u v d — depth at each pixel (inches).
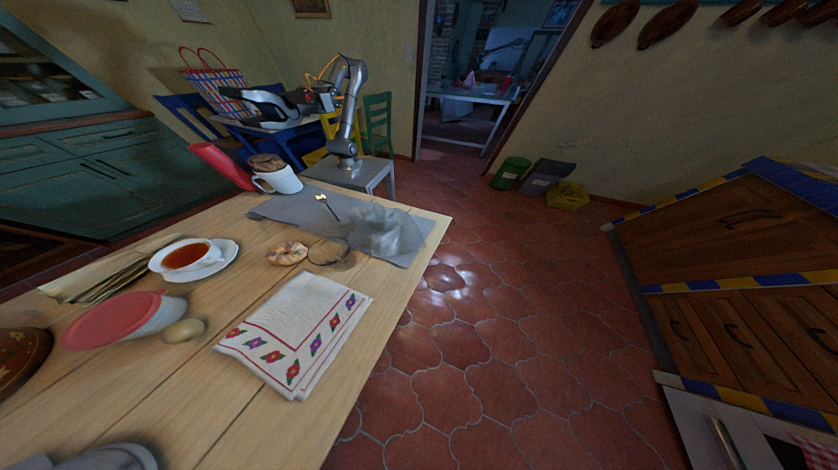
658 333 37.11
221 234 17.58
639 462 26.34
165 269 12.83
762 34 33.20
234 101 50.88
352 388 10.02
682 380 30.23
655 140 51.60
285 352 10.96
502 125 149.18
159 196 52.76
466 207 68.18
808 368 22.05
